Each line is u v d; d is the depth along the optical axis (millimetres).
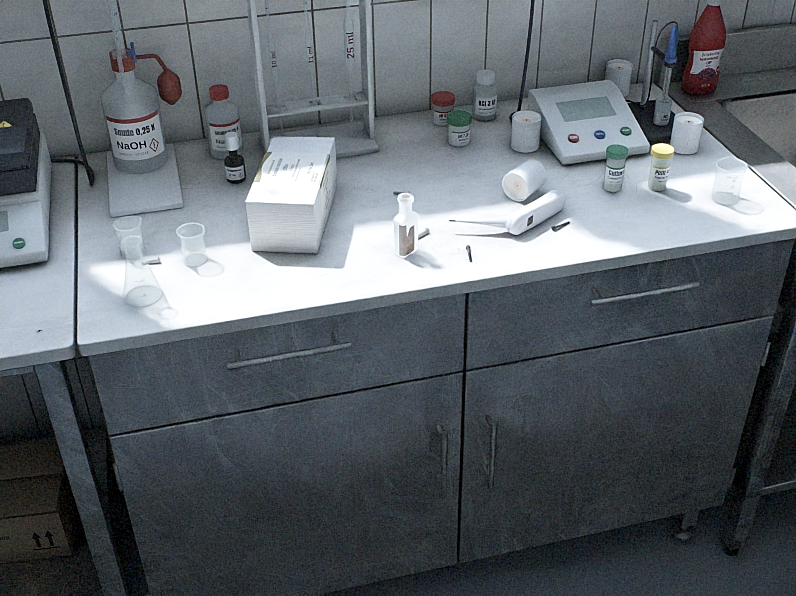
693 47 2083
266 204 1613
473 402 1796
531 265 1631
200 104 1968
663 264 1717
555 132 1915
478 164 1907
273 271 1626
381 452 1810
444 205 1787
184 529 1796
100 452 2270
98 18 1821
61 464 2050
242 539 1850
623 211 1763
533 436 1891
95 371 1541
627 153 1773
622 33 2119
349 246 1683
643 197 1801
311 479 1804
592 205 1780
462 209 1775
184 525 1790
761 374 2424
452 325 1675
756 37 2182
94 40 1842
